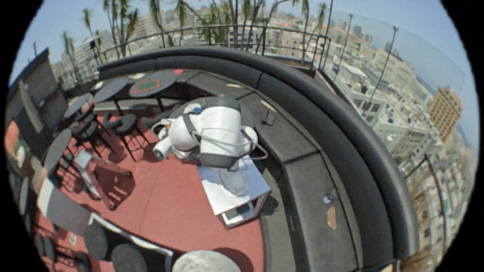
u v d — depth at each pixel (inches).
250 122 50.14
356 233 28.55
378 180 28.23
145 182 69.56
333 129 47.45
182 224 56.36
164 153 25.80
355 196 34.86
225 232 55.45
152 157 81.91
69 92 146.93
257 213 55.47
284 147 52.92
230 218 53.61
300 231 32.92
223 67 91.04
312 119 55.73
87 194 54.84
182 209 61.69
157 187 68.44
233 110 16.04
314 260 25.50
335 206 36.15
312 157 49.88
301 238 31.56
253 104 71.35
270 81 72.34
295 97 62.42
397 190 20.98
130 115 68.26
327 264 23.71
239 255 47.95
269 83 72.98
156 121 53.15
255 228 57.05
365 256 21.12
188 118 15.58
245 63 80.55
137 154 82.55
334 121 48.39
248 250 49.67
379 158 28.96
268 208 55.05
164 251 39.09
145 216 56.02
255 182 37.90
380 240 19.65
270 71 69.62
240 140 17.82
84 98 69.97
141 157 81.20
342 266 22.01
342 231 30.04
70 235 28.09
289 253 41.06
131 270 21.62
